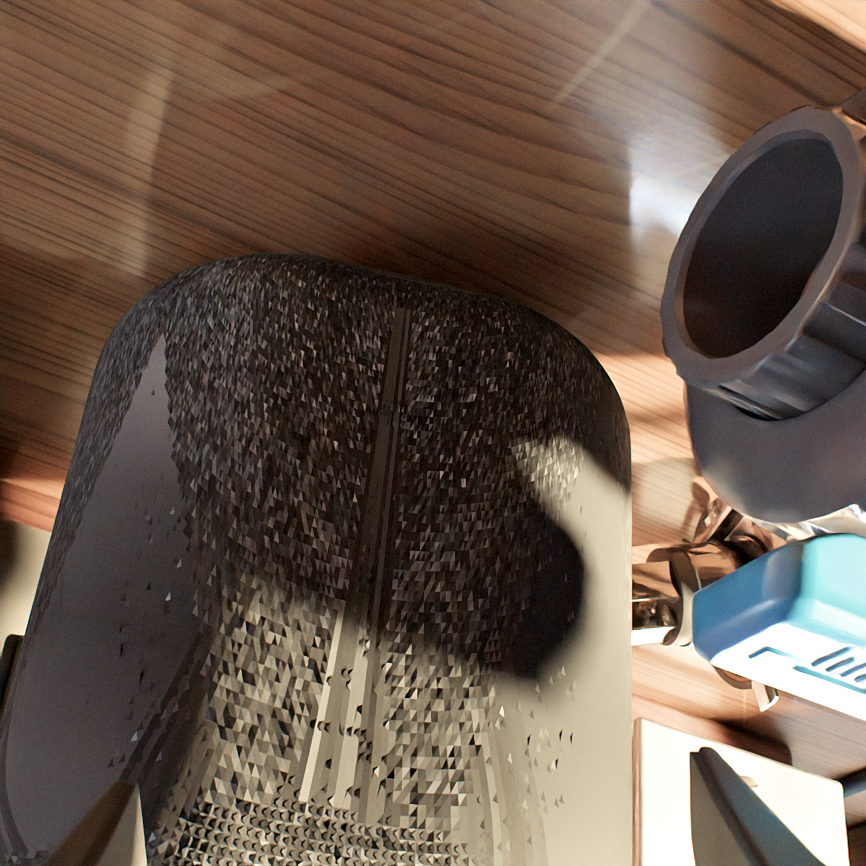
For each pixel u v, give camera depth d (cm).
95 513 20.6
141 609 19.0
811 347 17.5
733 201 20.4
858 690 16.2
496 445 21.4
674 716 40.7
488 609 19.8
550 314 26.3
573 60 21.1
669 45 20.8
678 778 34.1
